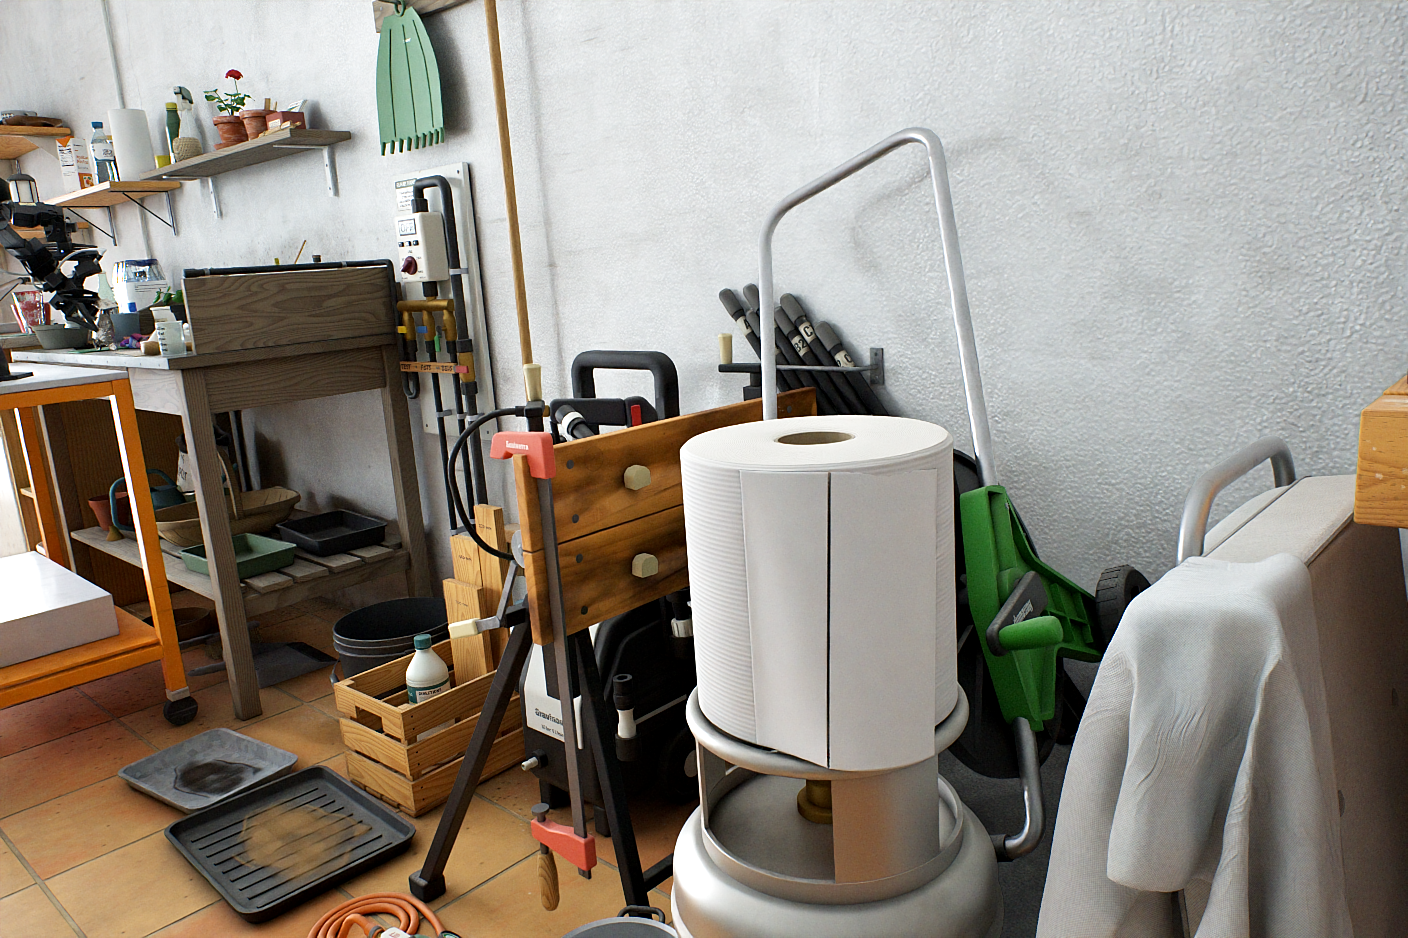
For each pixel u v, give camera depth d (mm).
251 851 1798
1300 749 650
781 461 761
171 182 3332
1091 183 1356
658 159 1884
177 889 1714
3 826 1963
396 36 2297
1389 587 931
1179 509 1364
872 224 1596
